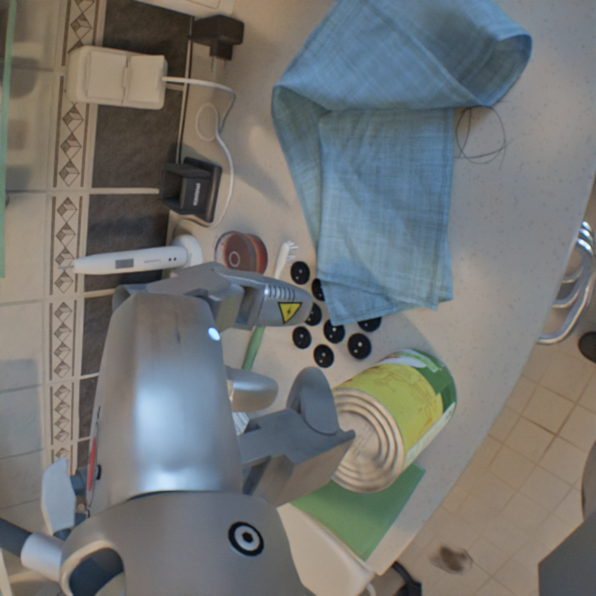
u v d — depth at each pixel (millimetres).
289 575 55
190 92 514
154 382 100
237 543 59
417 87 227
